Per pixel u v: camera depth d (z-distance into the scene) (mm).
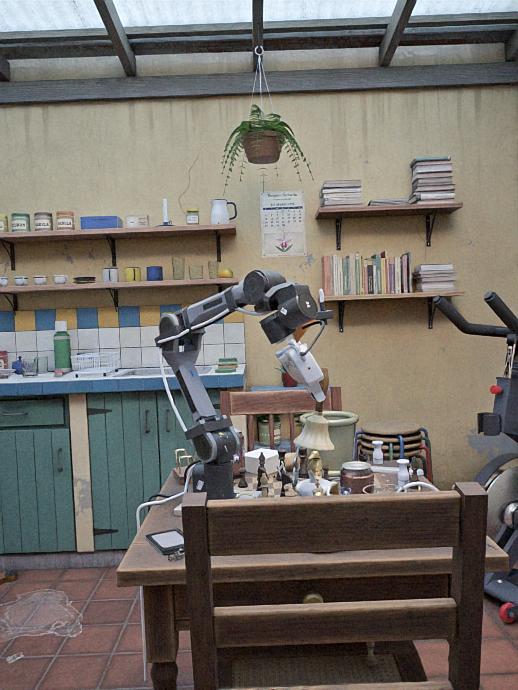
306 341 3224
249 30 2928
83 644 2107
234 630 768
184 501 734
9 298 3210
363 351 3227
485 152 3177
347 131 3171
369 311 3216
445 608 763
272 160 2704
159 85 3117
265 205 3187
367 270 3030
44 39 2936
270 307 1119
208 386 2657
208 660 766
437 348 3226
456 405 3241
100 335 3212
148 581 973
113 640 2126
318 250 3200
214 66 3154
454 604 765
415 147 3175
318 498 739
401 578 1019
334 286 3025
